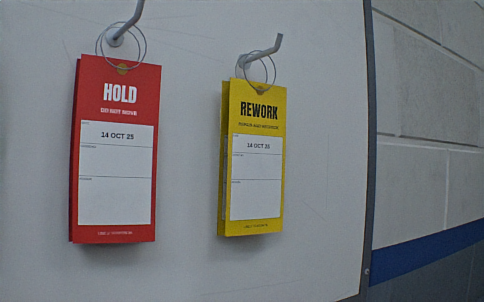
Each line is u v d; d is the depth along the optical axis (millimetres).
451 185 751
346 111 518
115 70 323
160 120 372
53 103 318
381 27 623
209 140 400
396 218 621
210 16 408
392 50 637
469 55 853
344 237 507
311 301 471
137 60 348
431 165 697
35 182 306
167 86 378
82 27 334
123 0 356
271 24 453
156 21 374
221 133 392
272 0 457
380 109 604
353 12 542
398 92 642
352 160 521
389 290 615
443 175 728
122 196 321
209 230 395
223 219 389
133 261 349
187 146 387
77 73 318
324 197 487
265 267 432
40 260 303
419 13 709
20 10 303
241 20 430
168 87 379
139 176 330
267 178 404
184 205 382
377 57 609
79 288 319
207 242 393
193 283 382
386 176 606
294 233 457
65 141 323
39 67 312
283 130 419
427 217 685
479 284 879
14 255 291
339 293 501
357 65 538
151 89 340
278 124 415
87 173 306
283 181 416
